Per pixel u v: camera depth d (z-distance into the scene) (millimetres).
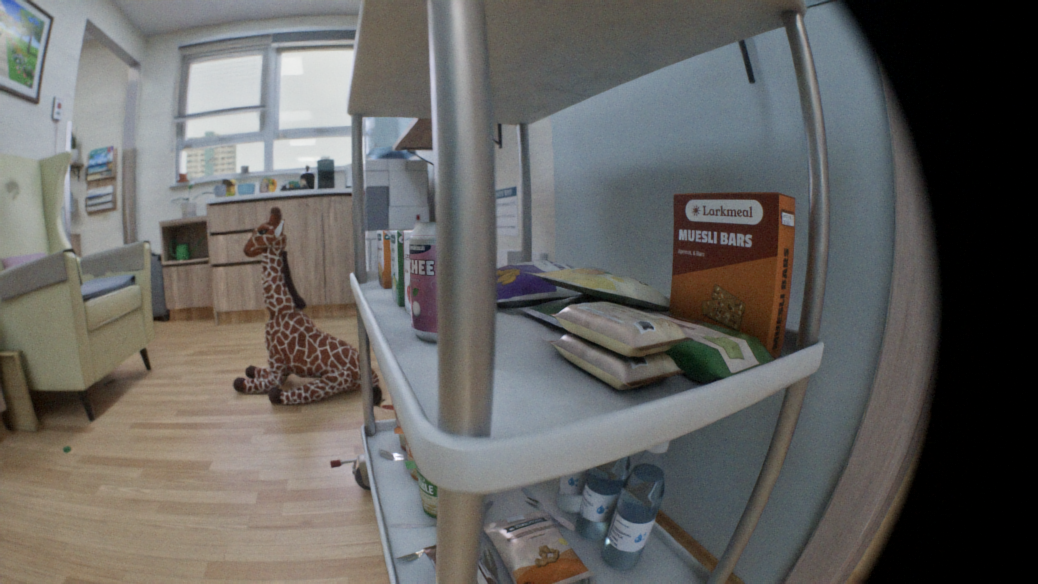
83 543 550
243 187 2478
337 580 597
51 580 419
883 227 191
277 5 2445
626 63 414
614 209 694
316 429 1191
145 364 1645
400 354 348
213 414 1259
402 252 539
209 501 793
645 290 394
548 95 597
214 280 2515
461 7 127
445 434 167
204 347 2067
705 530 447
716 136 418
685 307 361
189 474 891
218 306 2554
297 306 1457
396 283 556
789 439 255
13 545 453
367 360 834
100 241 2708
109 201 2612
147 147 2653
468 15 128
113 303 1288
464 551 178
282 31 2633
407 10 334
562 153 849
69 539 545
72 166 2404
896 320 179
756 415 386
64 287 958
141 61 2418
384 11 334
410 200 1917
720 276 308
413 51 443
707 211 315
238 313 2651
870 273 215
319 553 666
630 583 390
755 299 266
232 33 2544
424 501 584
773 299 245
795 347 256
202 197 2857
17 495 612
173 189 2786
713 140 426
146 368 1655
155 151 2679
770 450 274
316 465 990
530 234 852
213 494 822
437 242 158
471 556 181
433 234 355
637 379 230
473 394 159
